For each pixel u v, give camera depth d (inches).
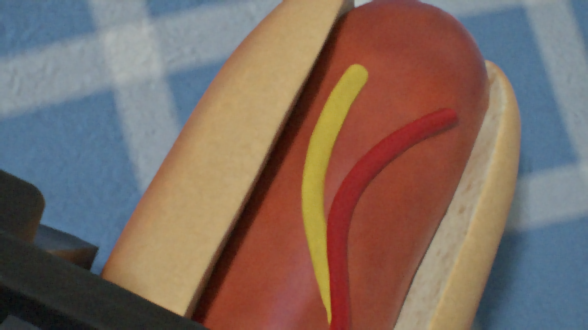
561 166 8.01
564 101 8.07
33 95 7.07
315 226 6.18
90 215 7.09
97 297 4.33
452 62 6.50
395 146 6.31
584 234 8.01
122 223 7.14
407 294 6.59
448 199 6.59
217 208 6.08
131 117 7.22
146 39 7.29
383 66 6.43
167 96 7.30
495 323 7.76
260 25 6.61
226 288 6.27
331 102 6.37
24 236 4.68
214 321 6.23
